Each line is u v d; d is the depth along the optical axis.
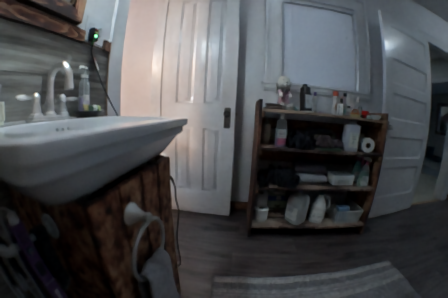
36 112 0.349
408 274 0.629
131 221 0.359
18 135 0.136
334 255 0.991
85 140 0.186
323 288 0.731
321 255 1.011
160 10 1.321
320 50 1.362
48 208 0.268
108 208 0.300
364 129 1.295
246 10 1.357
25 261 0.193
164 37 1.355
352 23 1.273
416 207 1.396
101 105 0.721
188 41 1.318
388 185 1.326
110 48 0.698
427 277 0.525
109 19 0.663
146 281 0.375
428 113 1.207
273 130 1.520
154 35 1.476
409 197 1.373
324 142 1.085
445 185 1.352
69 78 0.376
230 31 1.269
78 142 0.175
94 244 0.264
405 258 0.772
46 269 0.215
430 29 1.073
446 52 1.070
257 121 1.211
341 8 1.242
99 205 0.275
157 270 0.388
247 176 1.615
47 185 0.154
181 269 0.911
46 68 0.407
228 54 1.304
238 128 1.549
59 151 0.148
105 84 0.730
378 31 1.227
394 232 1.091
